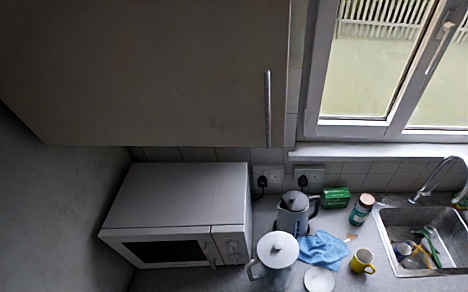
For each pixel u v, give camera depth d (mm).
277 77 455
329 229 1085
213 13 367
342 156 985
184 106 487
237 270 932
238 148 937
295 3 582
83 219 666
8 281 470
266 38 401
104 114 487
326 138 1016
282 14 376
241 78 451
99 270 721
